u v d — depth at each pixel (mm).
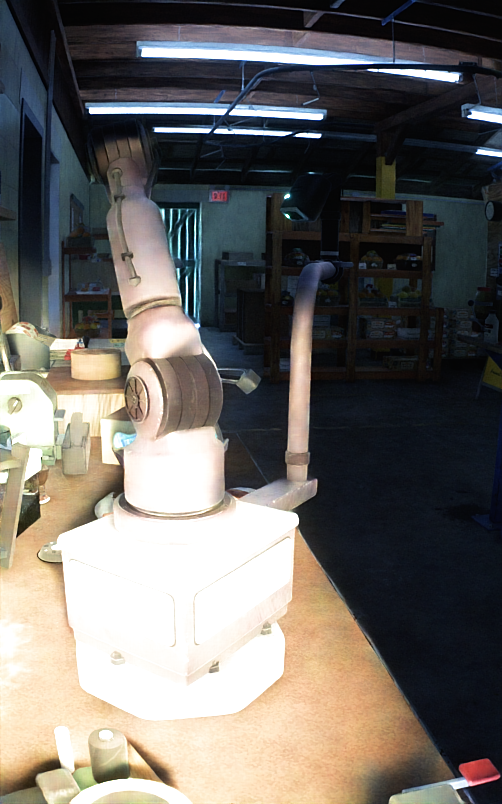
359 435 5251
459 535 3382
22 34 3085
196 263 12144
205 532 712
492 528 3439
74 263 7191
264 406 6167
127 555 680
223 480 748
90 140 771
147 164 791
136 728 675
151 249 729
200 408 710
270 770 615
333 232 1115
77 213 8128
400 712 703
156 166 801
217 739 663
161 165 11416
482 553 3163
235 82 6817
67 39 4916
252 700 728
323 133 9829
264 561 749
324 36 5229
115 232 740
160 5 4507
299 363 878
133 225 735
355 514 3677
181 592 642
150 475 706
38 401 1548
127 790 509
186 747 648
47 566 1047
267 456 4699
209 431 726
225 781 599
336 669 792
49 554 1061
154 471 703
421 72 4857
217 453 725
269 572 762
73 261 7185
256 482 1463
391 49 5333
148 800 498
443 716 1972
